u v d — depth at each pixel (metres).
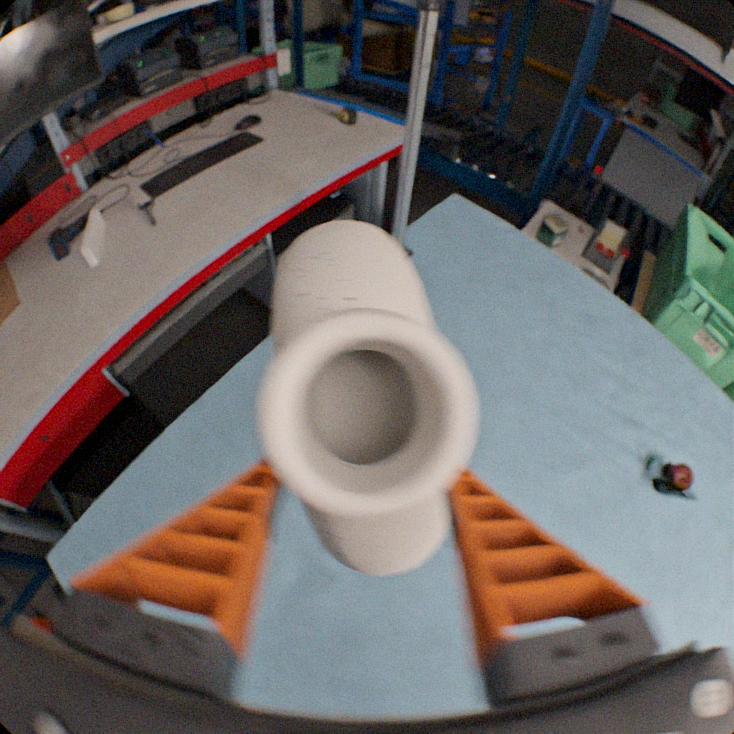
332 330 0.082
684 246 0.858
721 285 1.048
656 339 0.767
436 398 0.093
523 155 1.884
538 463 0.606
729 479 0.586
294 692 0.406
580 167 2.250
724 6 1.391
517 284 0.809
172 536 0.071
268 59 1.218
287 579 0.497
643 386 0.697
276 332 0.125
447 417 0.084
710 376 0.847
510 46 4.602
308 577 0.501
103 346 0.706
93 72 0.604
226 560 0.072
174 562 0.074
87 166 0.971
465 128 1.982
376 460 0.159
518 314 0.765
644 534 0.538
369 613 0.479
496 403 0.660
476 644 0.061
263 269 1.195
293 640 0.450
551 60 4.368
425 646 0.455
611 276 1.176
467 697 0.409
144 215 0.910
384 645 0.454
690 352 0.867
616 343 0.749
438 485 0.082
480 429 0.634
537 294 0.799
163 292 0.782
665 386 0.701
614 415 0.659
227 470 0.573
